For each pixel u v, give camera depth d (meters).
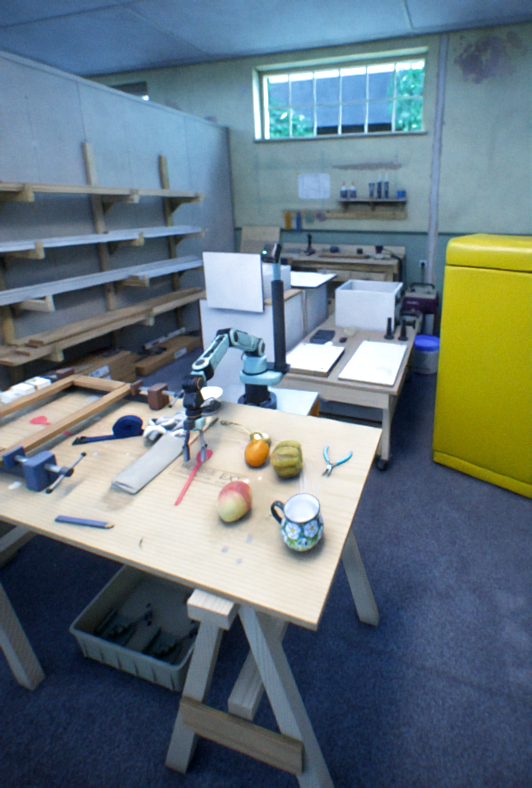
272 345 2.302
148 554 0.781
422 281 4.386
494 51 3.697
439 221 4.207
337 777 0.970
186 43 4.061
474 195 4.041
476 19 3.533
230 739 0.866
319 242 4.686
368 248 4.498
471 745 1.028
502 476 1.943
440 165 4.074
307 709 1.100
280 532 0.834
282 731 0.829
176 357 3.572
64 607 1.376
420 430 2.465
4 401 1.371
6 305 2.469
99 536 0.823
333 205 4.527
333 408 2.315
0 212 2.433
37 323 2.699
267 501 0.921
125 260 3.384
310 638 1.280
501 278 1.775
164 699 1.121
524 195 3.900
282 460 0.965
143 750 1.016
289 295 2.431
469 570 1.521
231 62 4.504
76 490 0.955
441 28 3.715
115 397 1.307
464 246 1.851
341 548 0.796
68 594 1.422
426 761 0.998
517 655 1.234
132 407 1.346
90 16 3.502
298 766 0.823
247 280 2.214
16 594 1.421
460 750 1.018
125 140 3.297
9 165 2.464
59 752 1.012
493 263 1.783
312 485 0.975
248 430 1.171
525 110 3.731
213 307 2.369
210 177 4.454
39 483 0.944
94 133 3.016
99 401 1.275
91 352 3.056
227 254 2.215
